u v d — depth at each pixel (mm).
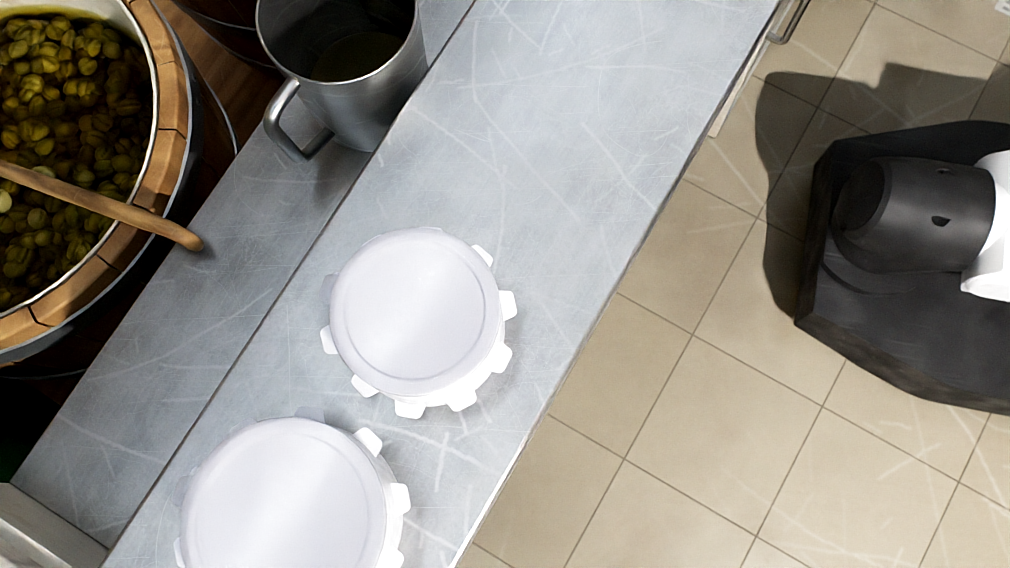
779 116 1564
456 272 523
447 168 600
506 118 607
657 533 1400
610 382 1461
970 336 1288
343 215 594
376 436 525
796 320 1392
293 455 501
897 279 1292
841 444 1423
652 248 1514
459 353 512
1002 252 1148
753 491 1410
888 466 1412
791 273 1494
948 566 1372
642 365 1466
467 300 519
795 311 1409
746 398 1446
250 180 710
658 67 612
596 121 604
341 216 594
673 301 1490
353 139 683
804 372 1453
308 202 704
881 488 1404
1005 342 1284
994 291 1193
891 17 1603
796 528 1394
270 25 618
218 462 500
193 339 680
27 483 658
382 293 522
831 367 1454
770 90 1577
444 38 735
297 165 712
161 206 713
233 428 520
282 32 641
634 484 1420
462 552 540
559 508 1415
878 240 1186
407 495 520
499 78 614
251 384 569
